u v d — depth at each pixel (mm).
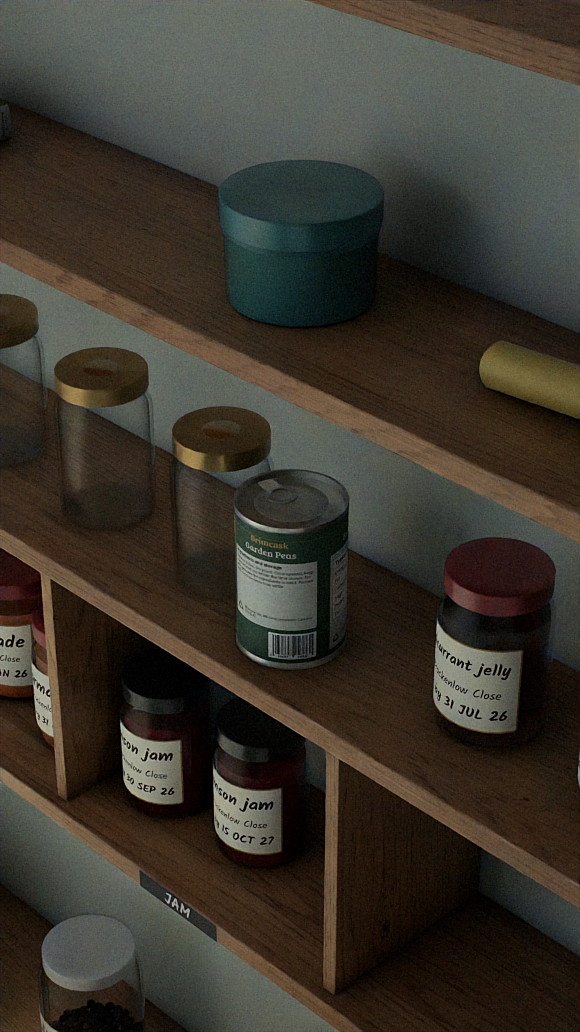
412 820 1381
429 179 1245
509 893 1464
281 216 1176
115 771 1603
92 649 1526
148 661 1534
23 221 1343
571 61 920
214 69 1350
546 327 1208
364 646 1341
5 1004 1937
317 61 1276
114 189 1389
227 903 1478
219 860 1518
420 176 1249
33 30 1479
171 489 1364
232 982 1810
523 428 1104
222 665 1324
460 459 1079
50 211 1357
